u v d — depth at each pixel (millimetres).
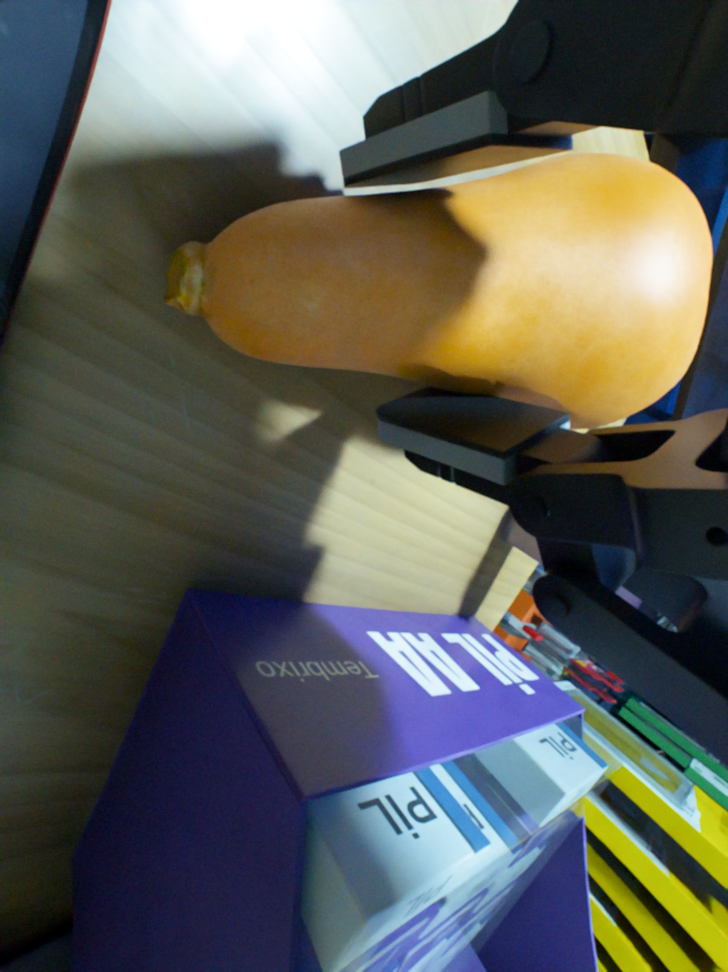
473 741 123
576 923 160
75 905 135
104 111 74
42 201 68
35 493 95
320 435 132
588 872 280
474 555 204
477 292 83
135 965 104
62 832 140
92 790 139
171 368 101
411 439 99
